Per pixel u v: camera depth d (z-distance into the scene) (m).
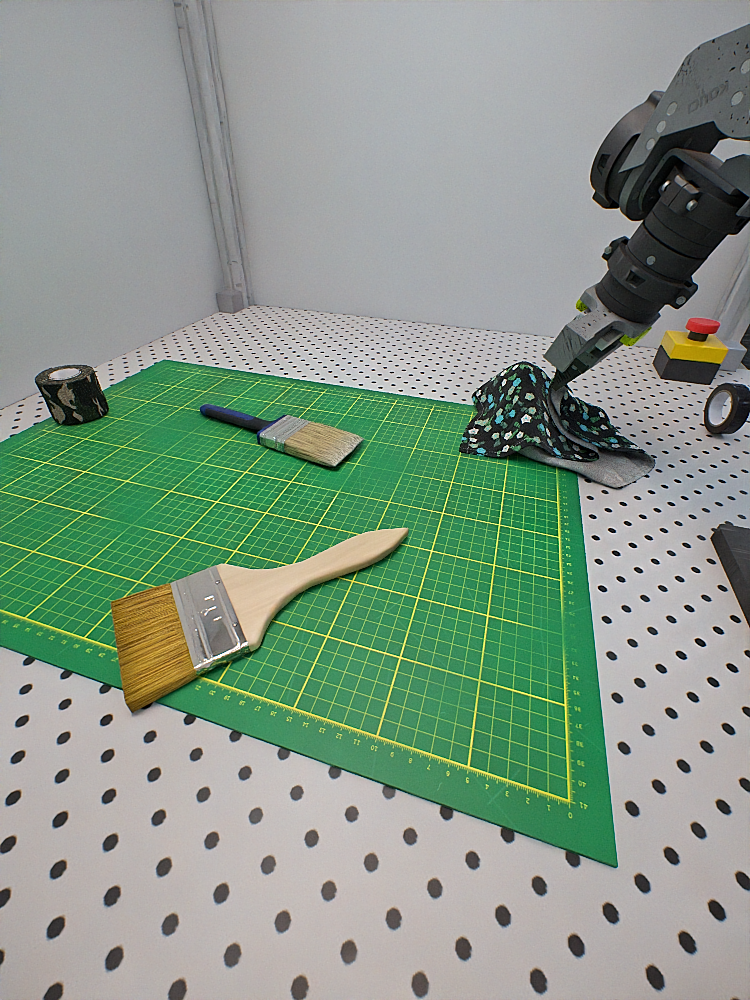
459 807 0.210
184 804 0.211
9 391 0.538
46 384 0.466
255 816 0.208
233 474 0.427
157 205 0.693
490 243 0.742
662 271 0.330
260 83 0.706
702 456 0.477
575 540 0.361
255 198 0.811
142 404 0.543
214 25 0.680
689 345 0.613
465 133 0.667
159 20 0.632
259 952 0.172
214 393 0.573
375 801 0.214
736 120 0.260
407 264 0.800
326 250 0.828
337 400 0.563
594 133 0.624
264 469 0.435
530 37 0.588
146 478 0.419
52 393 0.472
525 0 0.570
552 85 0.608
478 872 0.193
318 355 0.701
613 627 0.298
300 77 0.686
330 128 0.714
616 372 0.668
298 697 0.251
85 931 0.176
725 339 0.697
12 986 0.164
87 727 0.239
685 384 0.636
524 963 0.171
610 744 0.237
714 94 0.266
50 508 0.381
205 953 0.172
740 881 0.193
